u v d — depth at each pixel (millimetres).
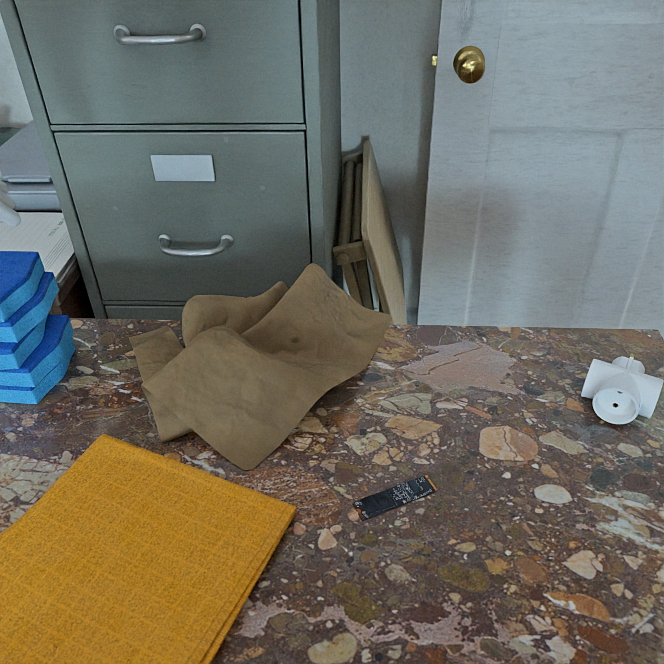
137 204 971
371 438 653
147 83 859
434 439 650
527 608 505
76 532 552
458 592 517
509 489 598
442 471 617
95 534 550
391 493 596
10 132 1481
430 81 1477
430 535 560
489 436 652
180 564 528
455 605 509
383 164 1606
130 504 575
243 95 863
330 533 564
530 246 1511
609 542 551
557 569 532
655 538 553
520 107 1306
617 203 1416
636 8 1188
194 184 946
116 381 731
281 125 887
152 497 582
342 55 1451
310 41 816
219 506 573
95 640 477
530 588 519
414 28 1409
